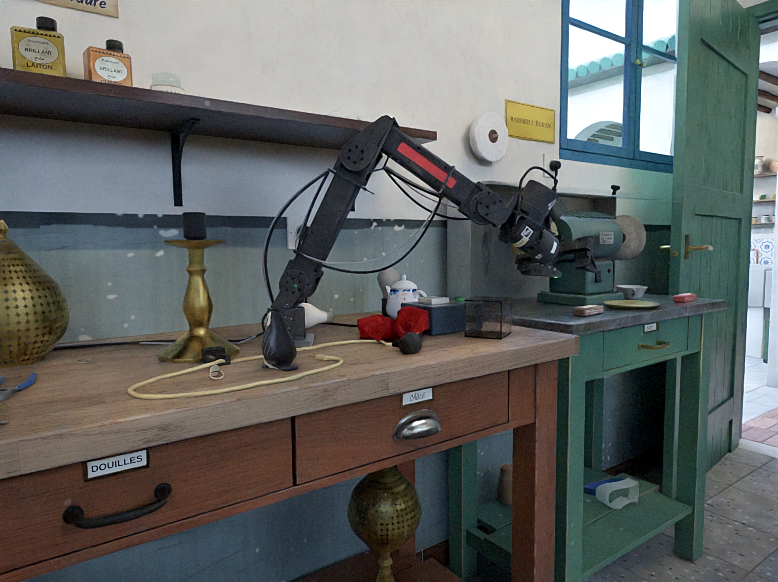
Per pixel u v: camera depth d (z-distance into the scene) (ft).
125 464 2.074
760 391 12.124
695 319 5.431
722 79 7.327
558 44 6.246
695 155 6.629
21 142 3.327
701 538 5.796
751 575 5.496
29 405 2.126
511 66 5.814
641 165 7.622
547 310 4.866
